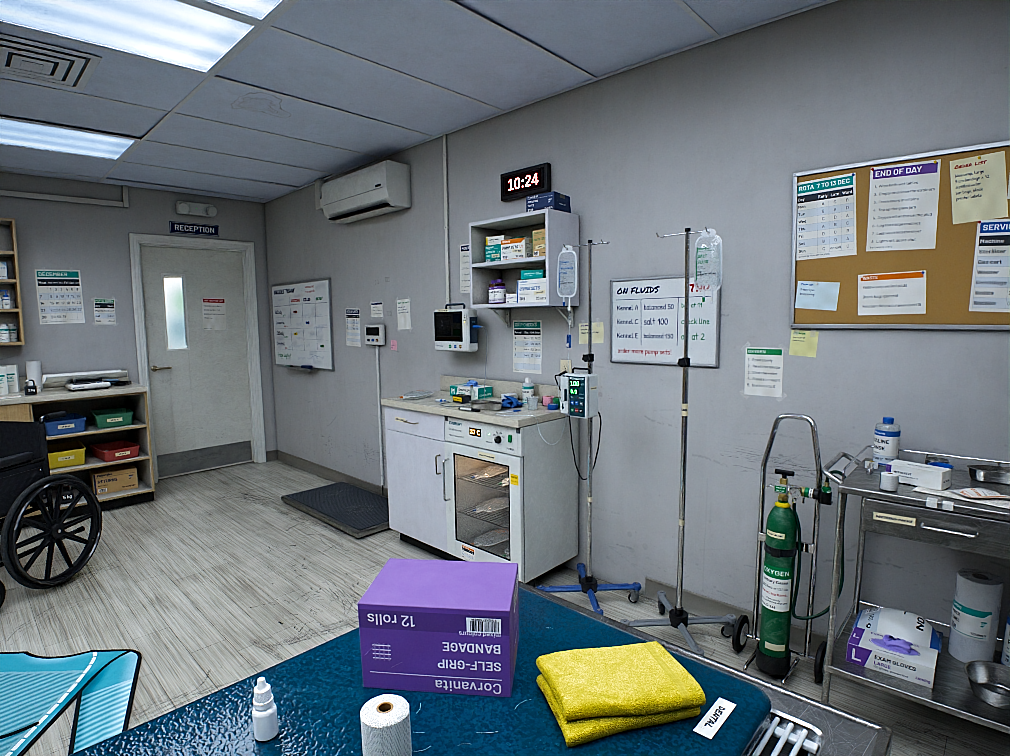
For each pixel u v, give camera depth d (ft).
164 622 8.166
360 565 10.178
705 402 7.950
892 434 5.967
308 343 15.888
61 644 7.508
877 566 6.571
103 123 10.022
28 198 12.967
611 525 9.258
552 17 6.887
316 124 10.508
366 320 13.802
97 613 8.381
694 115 7.678
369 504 13.050
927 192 5.886
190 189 15.220
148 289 15.294
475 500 9.284
